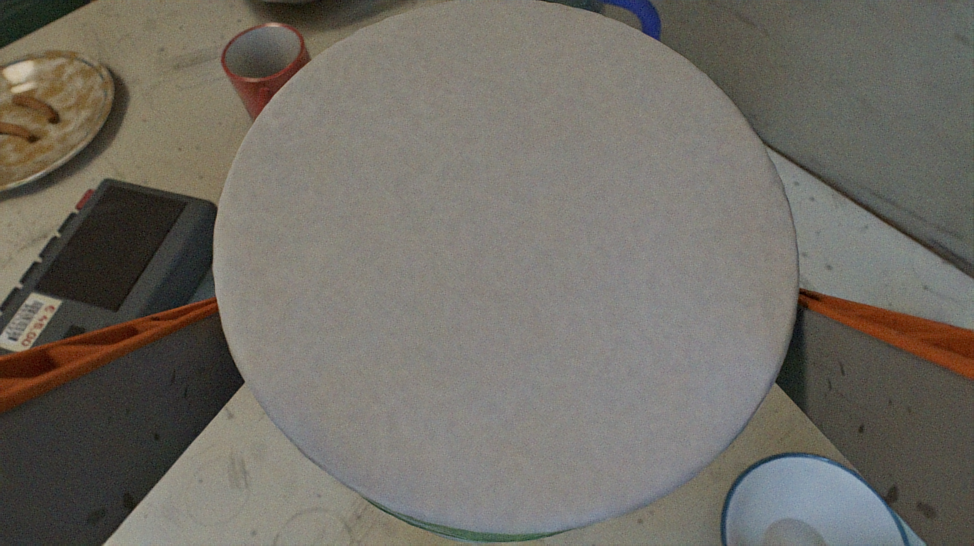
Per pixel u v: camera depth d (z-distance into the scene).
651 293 0.083
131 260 0.579
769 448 0.505
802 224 0.608
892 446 0.066
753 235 0.087
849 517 0.454
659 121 0.094
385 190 0.088
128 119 0.750
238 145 0.715
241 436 0.543
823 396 0.080
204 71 0.783
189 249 0.591
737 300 0.083
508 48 0.098
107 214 0.608
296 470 0.525
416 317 0.081
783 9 0.564
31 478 0.054
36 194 0.701
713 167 0.091
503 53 0.097
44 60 0.792
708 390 0.079
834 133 0.601
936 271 0.572
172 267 0.577
